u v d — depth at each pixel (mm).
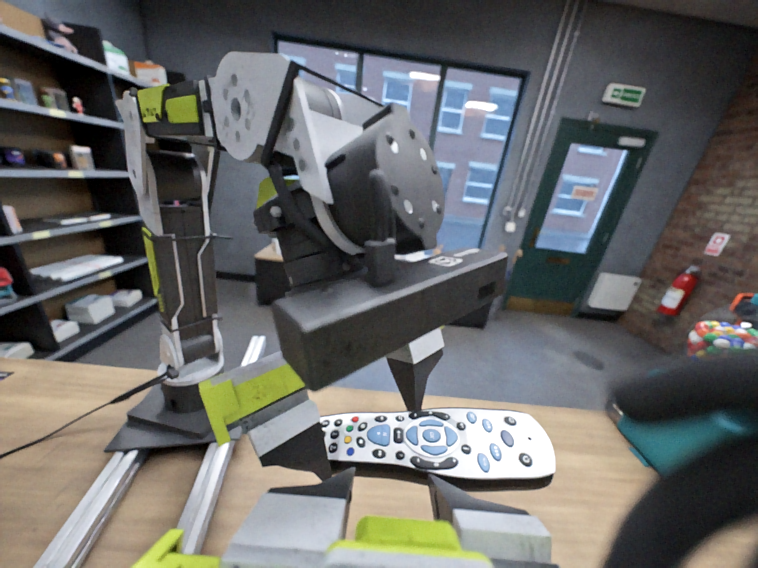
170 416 452
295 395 169
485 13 2348
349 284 116
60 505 367
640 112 2642
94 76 1788
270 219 158
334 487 137
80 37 1710
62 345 1730
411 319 112
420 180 141
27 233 1475
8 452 415
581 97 2591
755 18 2290
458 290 128
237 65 148
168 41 2407
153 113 231
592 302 3345
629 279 3217
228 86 158
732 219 2505
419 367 221
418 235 134
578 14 2355
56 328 1767
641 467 533
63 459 419
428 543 87
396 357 232
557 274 3310
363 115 184
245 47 2427
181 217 340
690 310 2752
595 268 3253
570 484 483
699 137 2730
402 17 2355
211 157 325
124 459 407
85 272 1822
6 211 1428
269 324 2499
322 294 106
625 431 592
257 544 95
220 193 2905
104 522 351
